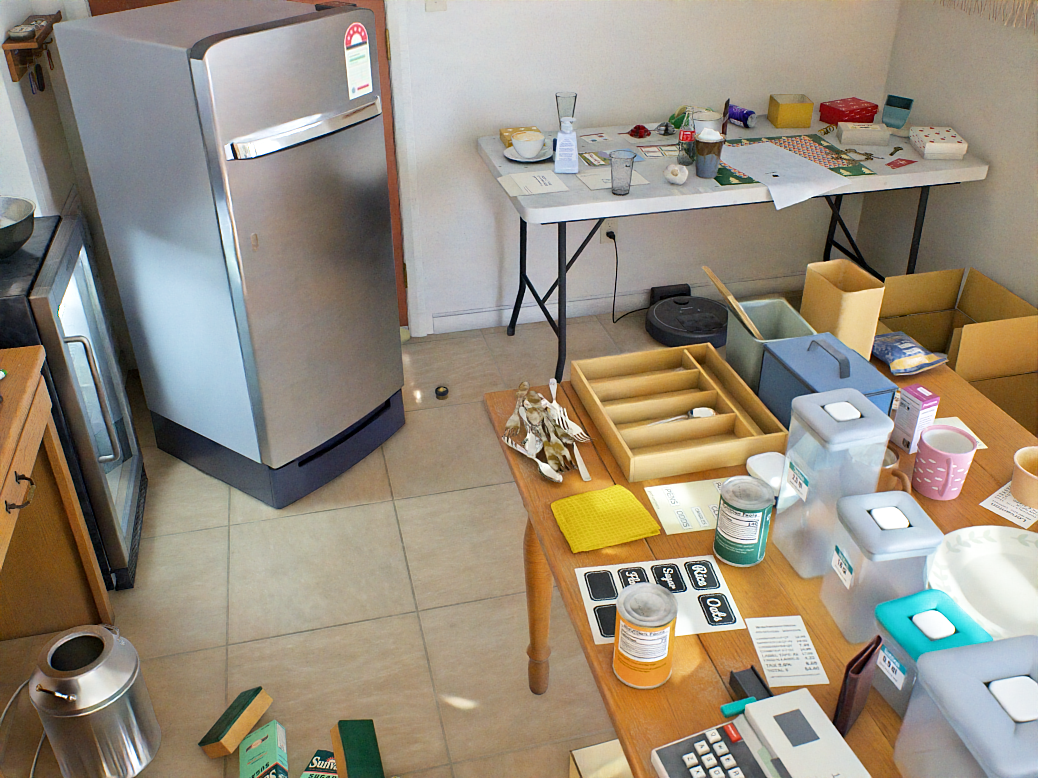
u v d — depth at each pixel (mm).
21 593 2249
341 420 2761
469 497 2773
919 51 3337
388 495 2782
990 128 3050
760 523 1378
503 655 2261
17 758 2024
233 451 2714
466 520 2684
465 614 2375
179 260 2444
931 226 3399
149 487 2819
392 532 2642
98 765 1925
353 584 2468
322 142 2377
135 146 2337
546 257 3576
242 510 2726
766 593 1370
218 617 2370
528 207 2692
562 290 2943
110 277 3217
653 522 1486
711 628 1312
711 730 1123
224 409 2637
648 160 3035
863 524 1227
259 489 2715
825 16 3360
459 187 3354
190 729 2085
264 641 2302
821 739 1088
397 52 3059
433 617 2367
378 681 2196
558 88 3260
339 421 2755
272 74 2192
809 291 1851
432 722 2098
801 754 1071
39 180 2588
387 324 2822
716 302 3640
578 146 3159
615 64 3265
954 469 1512
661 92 3356
